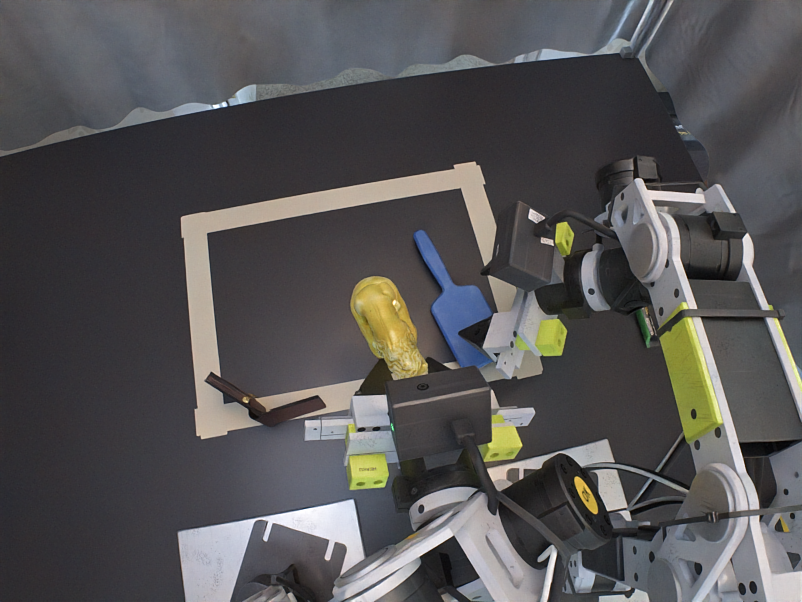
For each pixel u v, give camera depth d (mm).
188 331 764
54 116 862
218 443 706
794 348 744
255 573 623
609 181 460
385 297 480
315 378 742
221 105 1468
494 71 956
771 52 689
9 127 832
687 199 397
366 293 480
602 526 296
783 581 225
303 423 719
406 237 825
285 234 825
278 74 916
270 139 892
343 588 263
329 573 625
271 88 1866
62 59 739
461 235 828
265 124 904
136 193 851
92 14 708
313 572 625
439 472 368
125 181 859
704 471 272
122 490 679
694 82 858
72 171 867
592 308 471
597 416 726
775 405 279
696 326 307
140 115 1385
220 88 890
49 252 809
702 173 1581
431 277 801
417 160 878
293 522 656
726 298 322
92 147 886
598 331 772
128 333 762
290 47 851
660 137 908
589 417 725
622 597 623
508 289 795
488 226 834
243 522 654
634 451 708
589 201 855
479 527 288
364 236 825
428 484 362
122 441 704
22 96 794
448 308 753
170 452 700
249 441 708
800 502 266
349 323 772
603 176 463
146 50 777
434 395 325
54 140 1414
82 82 791
